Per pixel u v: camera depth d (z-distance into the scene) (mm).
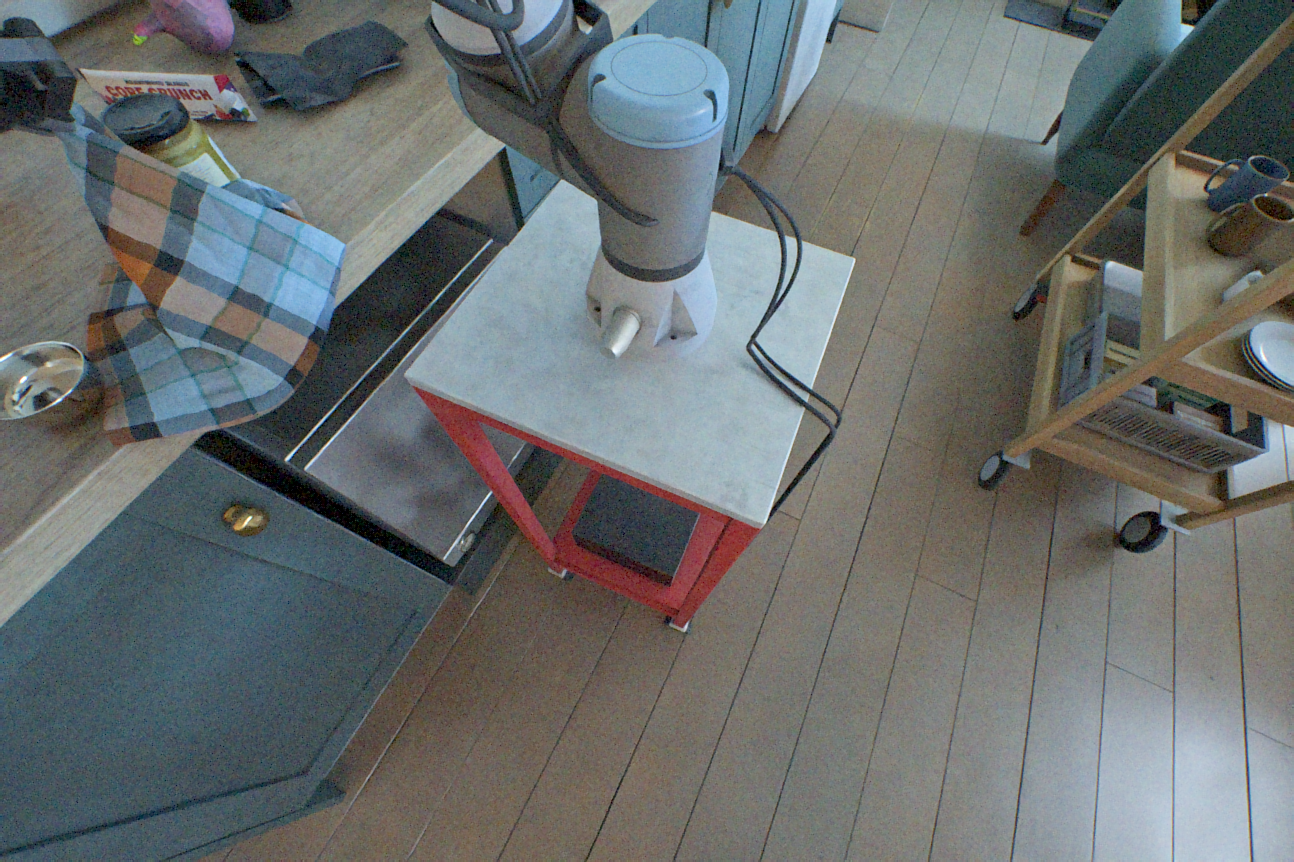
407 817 1006
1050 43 2535
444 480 874
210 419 380
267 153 506
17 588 338
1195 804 1087
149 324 392
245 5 591
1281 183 1144
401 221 500
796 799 1053
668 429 418
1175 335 879
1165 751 1130
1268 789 1107
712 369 447
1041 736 1130
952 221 1893
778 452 414
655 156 291
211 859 961
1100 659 1211
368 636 854
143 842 580
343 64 546
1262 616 1279
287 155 506
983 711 1147
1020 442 1224
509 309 466
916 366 1578
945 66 2384
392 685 1108
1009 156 2093
